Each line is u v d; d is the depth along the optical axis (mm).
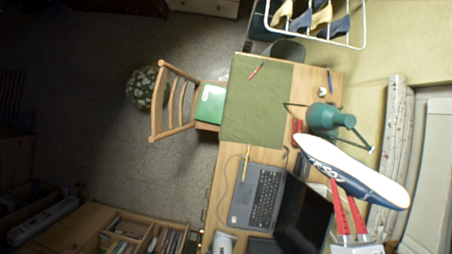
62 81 1354
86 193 1279
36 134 1308
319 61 836
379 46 463
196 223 1263
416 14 332
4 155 1029
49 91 1348
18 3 1238
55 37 1389
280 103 595
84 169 1295
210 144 1312
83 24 1395
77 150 1307
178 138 1316
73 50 1376
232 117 590
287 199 512
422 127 323
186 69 1358
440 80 269
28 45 1386
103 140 1314
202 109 857
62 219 1027
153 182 1288
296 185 490
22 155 1195
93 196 1277
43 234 764
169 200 1277
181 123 688
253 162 574
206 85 887
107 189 1283
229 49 1370
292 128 582
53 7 1415
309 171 536
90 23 1396
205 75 1354
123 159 1303
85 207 1125
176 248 1004
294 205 474
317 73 604
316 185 549
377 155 417
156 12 1208
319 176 575
